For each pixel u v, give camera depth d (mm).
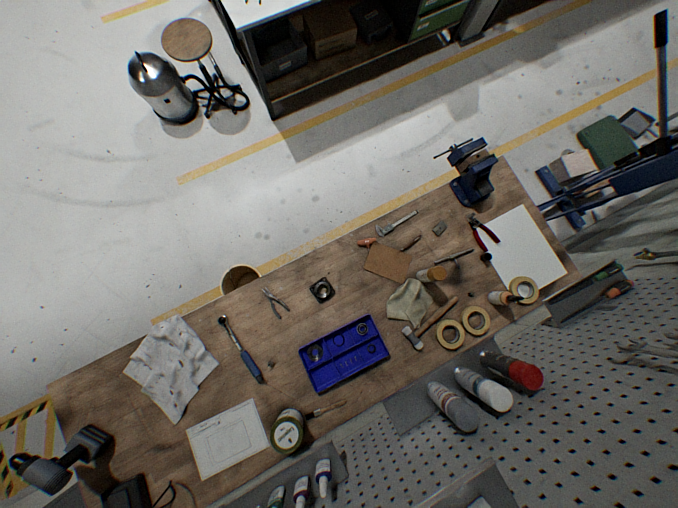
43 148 2219
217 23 2495
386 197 2291
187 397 1162
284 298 1252
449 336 1259
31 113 2264
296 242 2189
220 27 2490
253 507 775
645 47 2677
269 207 2228
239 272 2017
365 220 2248
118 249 2113
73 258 2086
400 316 1250
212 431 1145
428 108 2454
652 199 2138
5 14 2404
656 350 608
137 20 2459
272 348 1213
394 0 2201
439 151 2387
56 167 2198
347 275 1284
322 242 2199
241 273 2060
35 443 1871
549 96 2535
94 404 1142
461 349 1252
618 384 642
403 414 870
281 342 1219
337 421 1175
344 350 1209
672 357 574
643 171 1158
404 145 2381
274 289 1256
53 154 2215
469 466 630
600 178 1418
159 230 2153
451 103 2474
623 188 1251
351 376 1209
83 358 1972
